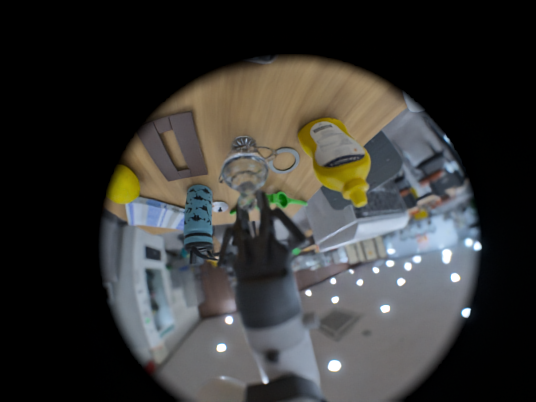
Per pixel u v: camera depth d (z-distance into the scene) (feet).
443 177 1.260
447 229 8.241
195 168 0.518
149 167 0.319
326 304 9.608
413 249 14.313
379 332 3.897
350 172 0.378
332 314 7.341
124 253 1.859
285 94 0.277
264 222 0.418
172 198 0.669
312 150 0.471
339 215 2.063
